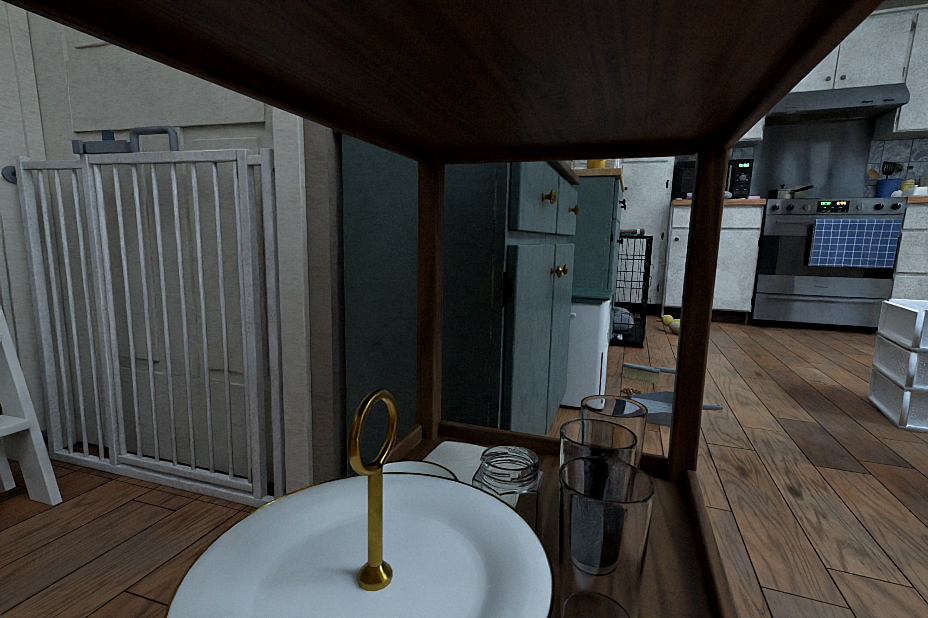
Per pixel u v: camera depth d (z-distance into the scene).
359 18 0.287
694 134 0.572
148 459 1.158
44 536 0.950
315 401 0.934
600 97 0.431
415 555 0.297
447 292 0.831
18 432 1.057
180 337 1.169
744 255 3.474
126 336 1.234
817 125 3.737
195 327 1.155
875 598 0.837
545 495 0.615
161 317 1.193
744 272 3.488
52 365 1.233
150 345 1.103
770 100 0.381
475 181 0.788
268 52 0.345
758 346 2.829
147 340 1.099
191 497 1.087
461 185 0.797
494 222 0.787
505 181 0.771
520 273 0.821
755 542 0.974
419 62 0.355
